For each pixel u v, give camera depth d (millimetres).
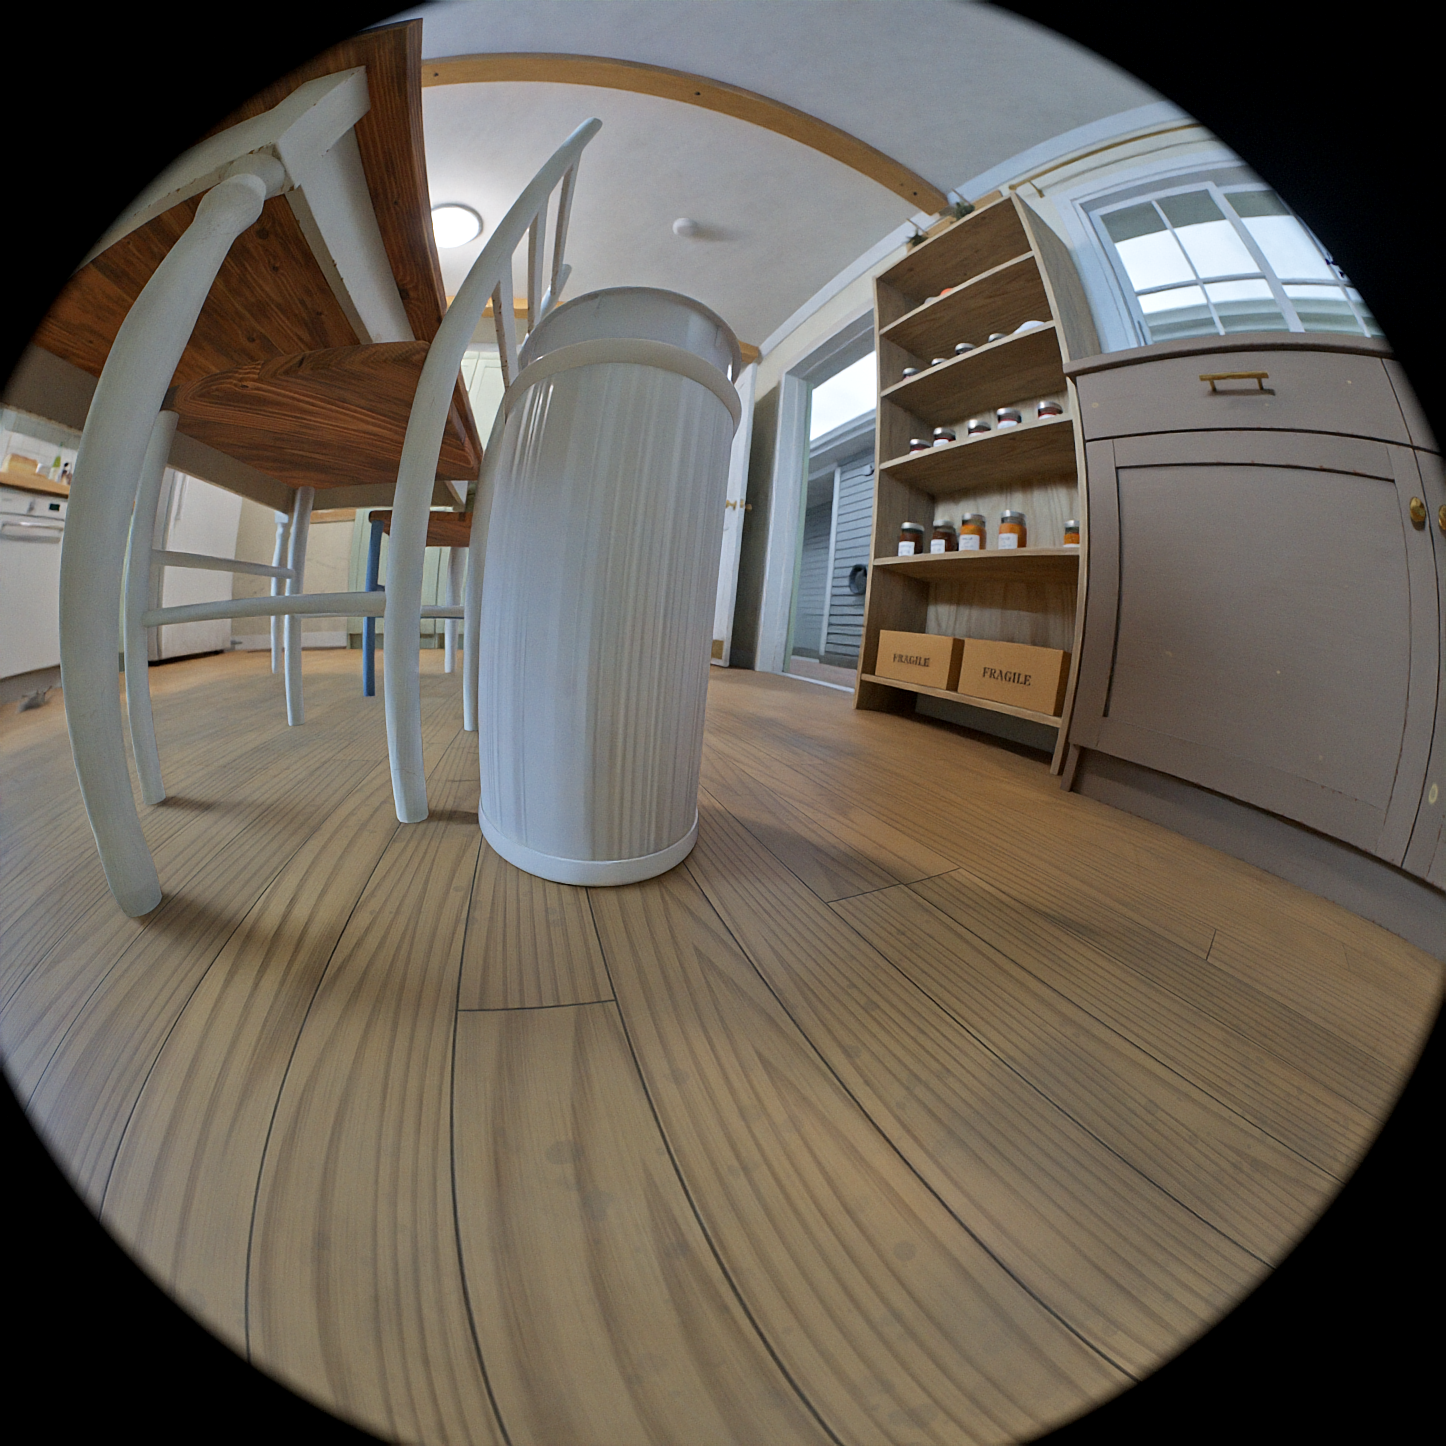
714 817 452
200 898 156
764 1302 55
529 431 249
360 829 312
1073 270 518
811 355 1991
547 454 243
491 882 285
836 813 491
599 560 254
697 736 348
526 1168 99
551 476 245
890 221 1024
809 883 336
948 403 1092
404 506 282
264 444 296
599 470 241
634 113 495
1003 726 1173
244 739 456
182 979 96
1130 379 370
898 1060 164
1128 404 396
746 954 247
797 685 2009
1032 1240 54
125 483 69
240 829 248
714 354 261
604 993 202
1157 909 258
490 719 306
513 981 198
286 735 512
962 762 800
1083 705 598
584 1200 91
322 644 2434
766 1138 126
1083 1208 57
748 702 1299
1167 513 400
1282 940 143
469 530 984
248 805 290
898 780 642
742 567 2894
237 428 232
